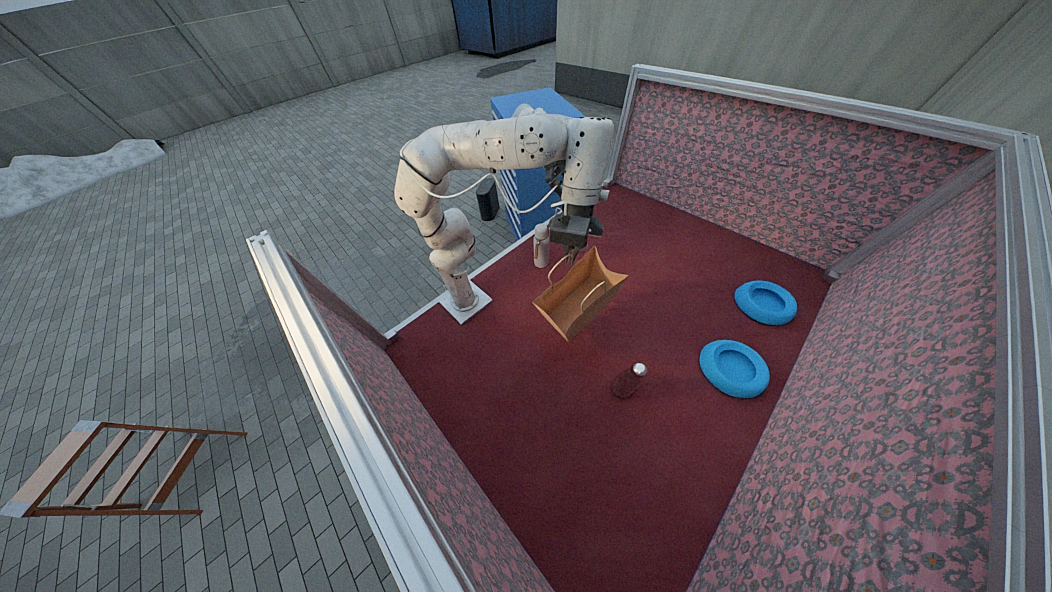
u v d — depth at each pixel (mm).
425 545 251
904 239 830
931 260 658
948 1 1960
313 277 680
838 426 559
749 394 810
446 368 964
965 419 372
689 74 1024
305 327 424
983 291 480
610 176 1572
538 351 981
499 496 729
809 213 1043
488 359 975
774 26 2669
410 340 1044
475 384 922
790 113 914
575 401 867
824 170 939
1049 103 843
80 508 1127
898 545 341
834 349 757
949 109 1656
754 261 1172
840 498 450
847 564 375
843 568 376
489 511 643
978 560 274
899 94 2378
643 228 1348
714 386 866
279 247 579
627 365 927
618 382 800
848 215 965
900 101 2396
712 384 870
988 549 273
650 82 1158
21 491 959
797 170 992
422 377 949
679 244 1264
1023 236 436
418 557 253
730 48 2996
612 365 931
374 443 307
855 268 984
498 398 888
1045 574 211
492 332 1042
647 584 611
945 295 549
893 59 2292
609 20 3671
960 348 447
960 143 710
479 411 867
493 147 421
